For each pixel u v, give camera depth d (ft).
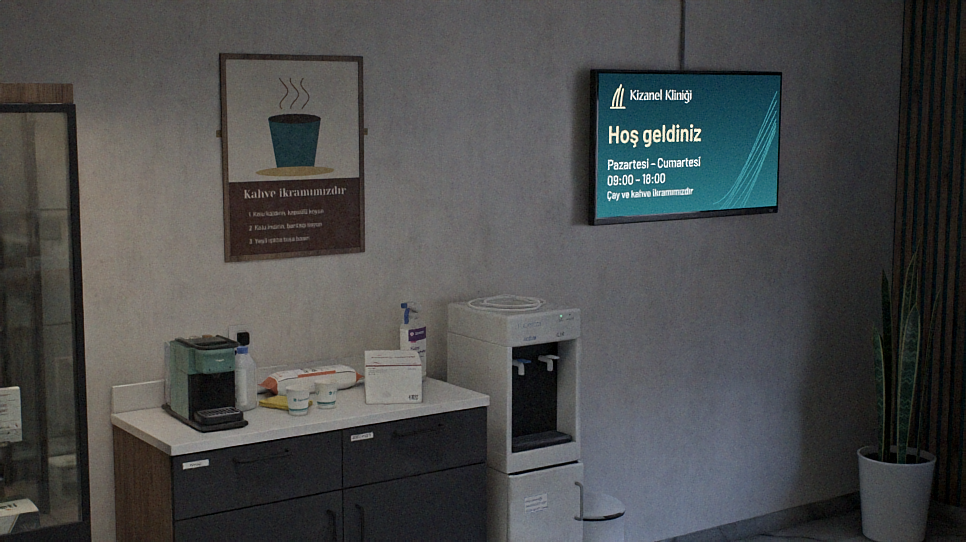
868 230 19.484
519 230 15.874
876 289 19.728
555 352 15.158
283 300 14.189
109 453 13.277
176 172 13.360
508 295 15.514
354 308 14.696
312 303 14.392
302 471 12.802
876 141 19.373
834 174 18.937
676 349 17.547
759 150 17.735
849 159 19.083
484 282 15.662
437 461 13.690
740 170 17.573
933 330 18.118
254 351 14.060
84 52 12.716
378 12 14.475
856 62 18.946
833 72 18.697
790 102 18.273
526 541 14.683
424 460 13.597
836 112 18.821
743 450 18.476
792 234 18.577
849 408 19.665
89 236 12.929
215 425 12.456
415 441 13.509
